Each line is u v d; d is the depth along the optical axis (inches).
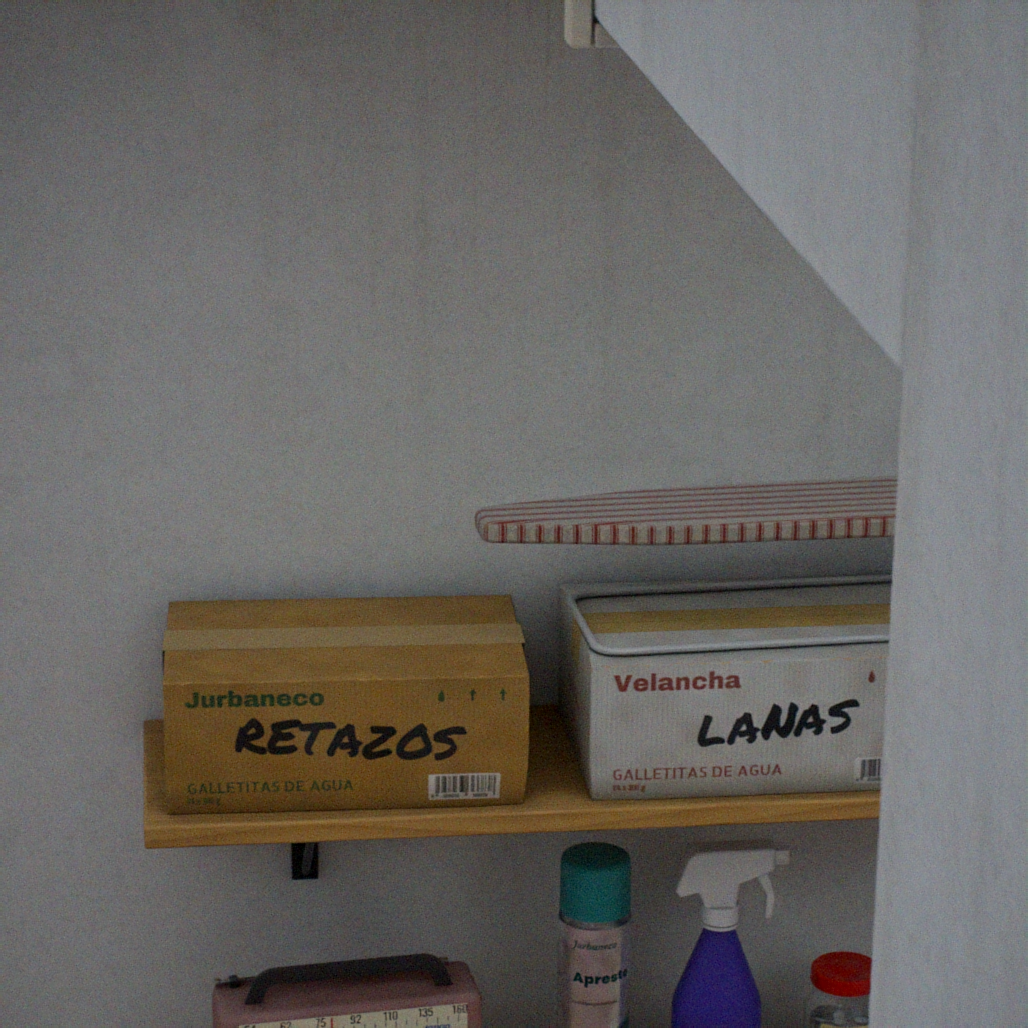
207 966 106.99
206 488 101.24
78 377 99.47
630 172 99.44
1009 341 26.75
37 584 101.63
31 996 106.55
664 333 101.37
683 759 97.14
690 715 96.65
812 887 108.82
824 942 109.60
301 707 95.26
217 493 101.34
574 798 97.58
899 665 31.16
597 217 99.80
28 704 102.98
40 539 101.13
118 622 102.41
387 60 97.28
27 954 106.01
